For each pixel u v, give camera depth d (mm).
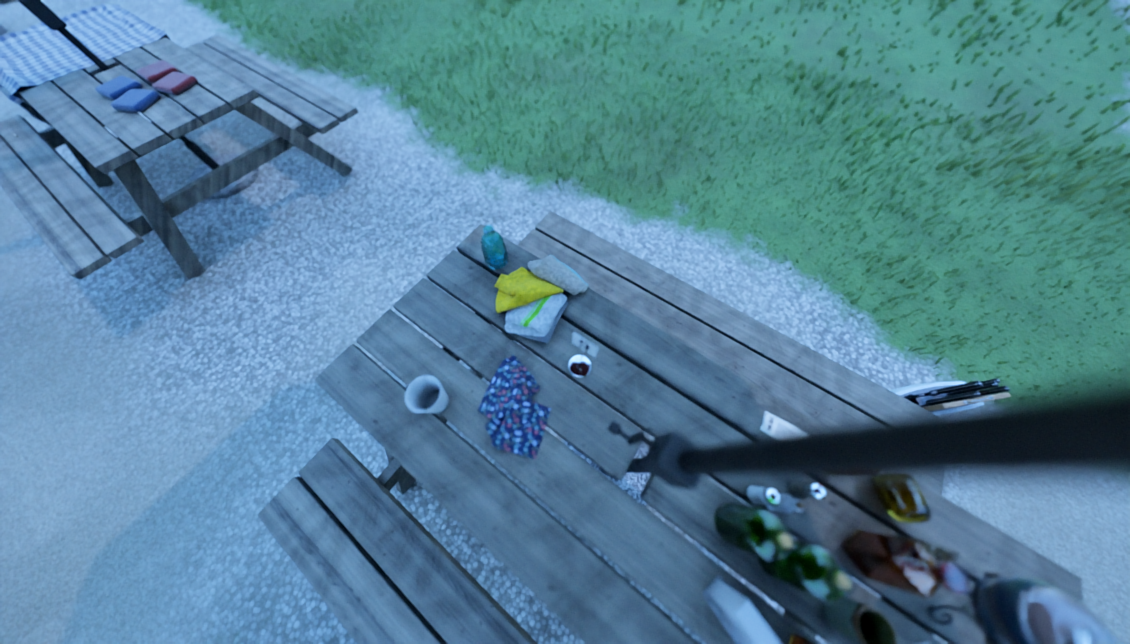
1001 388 1190
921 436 179
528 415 848
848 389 1181
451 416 860
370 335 975
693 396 880
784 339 1277
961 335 1733
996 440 148
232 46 2465
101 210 1647
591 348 754
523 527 741
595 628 658
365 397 886
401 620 889
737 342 1290
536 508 759
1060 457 131
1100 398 122
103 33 1938
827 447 240
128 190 1577
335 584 927
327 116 2020
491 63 3129
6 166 1817
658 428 841
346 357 942
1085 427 123
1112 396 119
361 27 3540
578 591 686
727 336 1300
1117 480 124
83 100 1596
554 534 734
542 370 918
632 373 912
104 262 1520
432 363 931
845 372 1211
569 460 807
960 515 745
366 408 872
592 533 734
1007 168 2387
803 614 666
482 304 1023
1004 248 2016
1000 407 151
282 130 1953
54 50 1842
